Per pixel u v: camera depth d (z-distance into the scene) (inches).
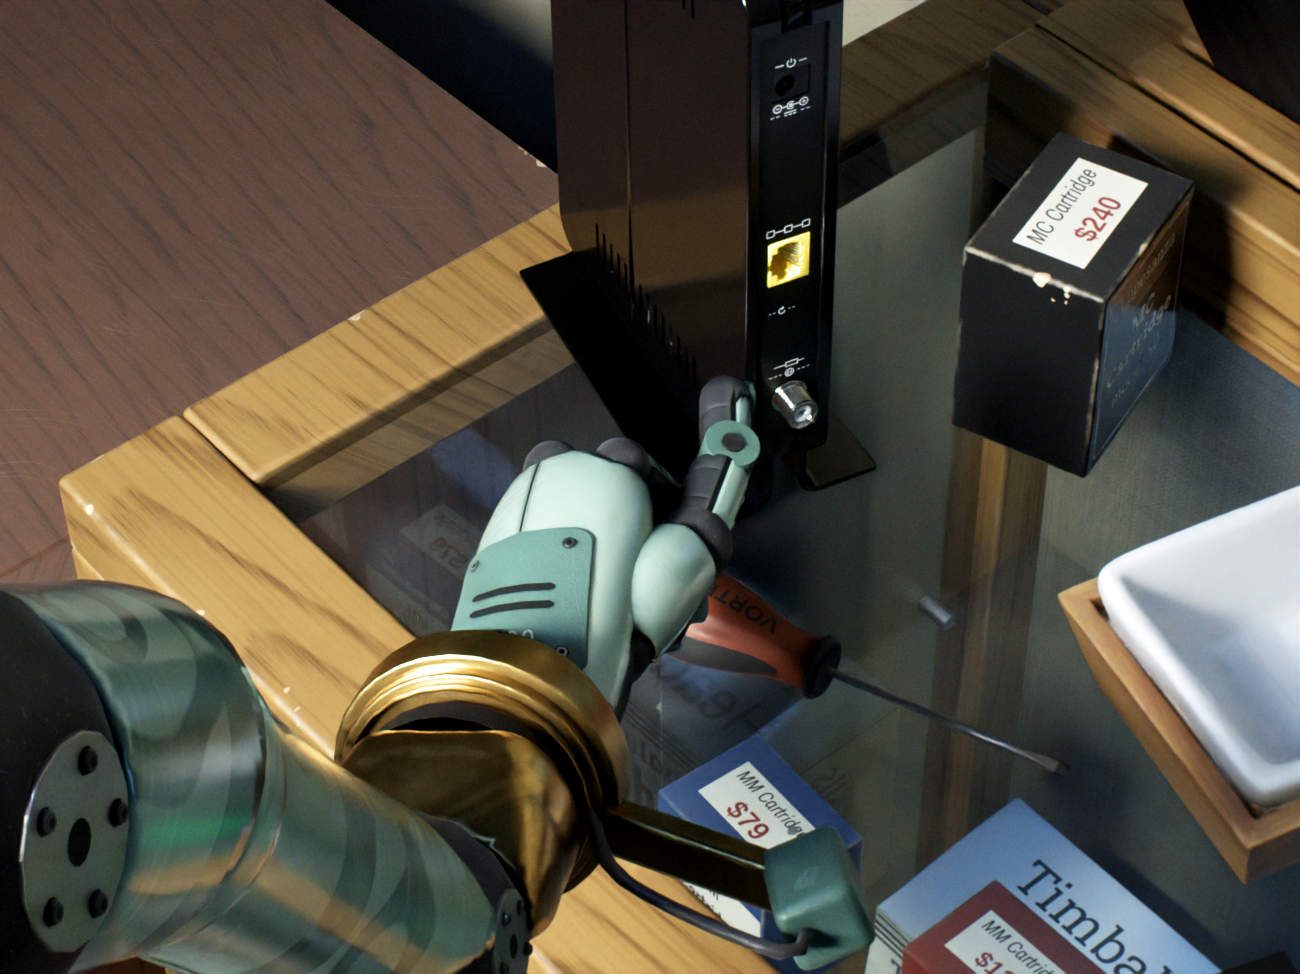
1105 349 32.81
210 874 17.76
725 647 31.56
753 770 41.93
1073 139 34.25
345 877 20.28
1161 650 29.51
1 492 42.22
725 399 29.55
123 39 50.01
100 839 15.88
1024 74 36.53
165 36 50.00
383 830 21.15
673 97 31.69
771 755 42.12
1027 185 33.68
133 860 16.65
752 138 30.17
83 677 16.14
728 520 28.68
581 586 27.18
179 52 49.65
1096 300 32.25
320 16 50.18
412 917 21.50
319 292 45.02
